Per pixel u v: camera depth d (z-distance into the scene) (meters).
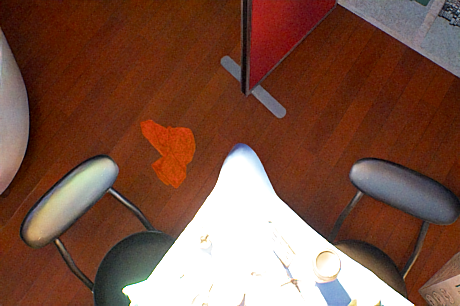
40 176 1.947
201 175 1.948
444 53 2.086
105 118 2.028
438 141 1.994
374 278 1.137
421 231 1.320
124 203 1.370
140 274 1.377
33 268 1.830
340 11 2.195
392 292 1.128
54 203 1.219
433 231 1.876
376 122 2.021
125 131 2.009
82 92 2.067
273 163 1.964
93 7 2.204
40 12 2.196
